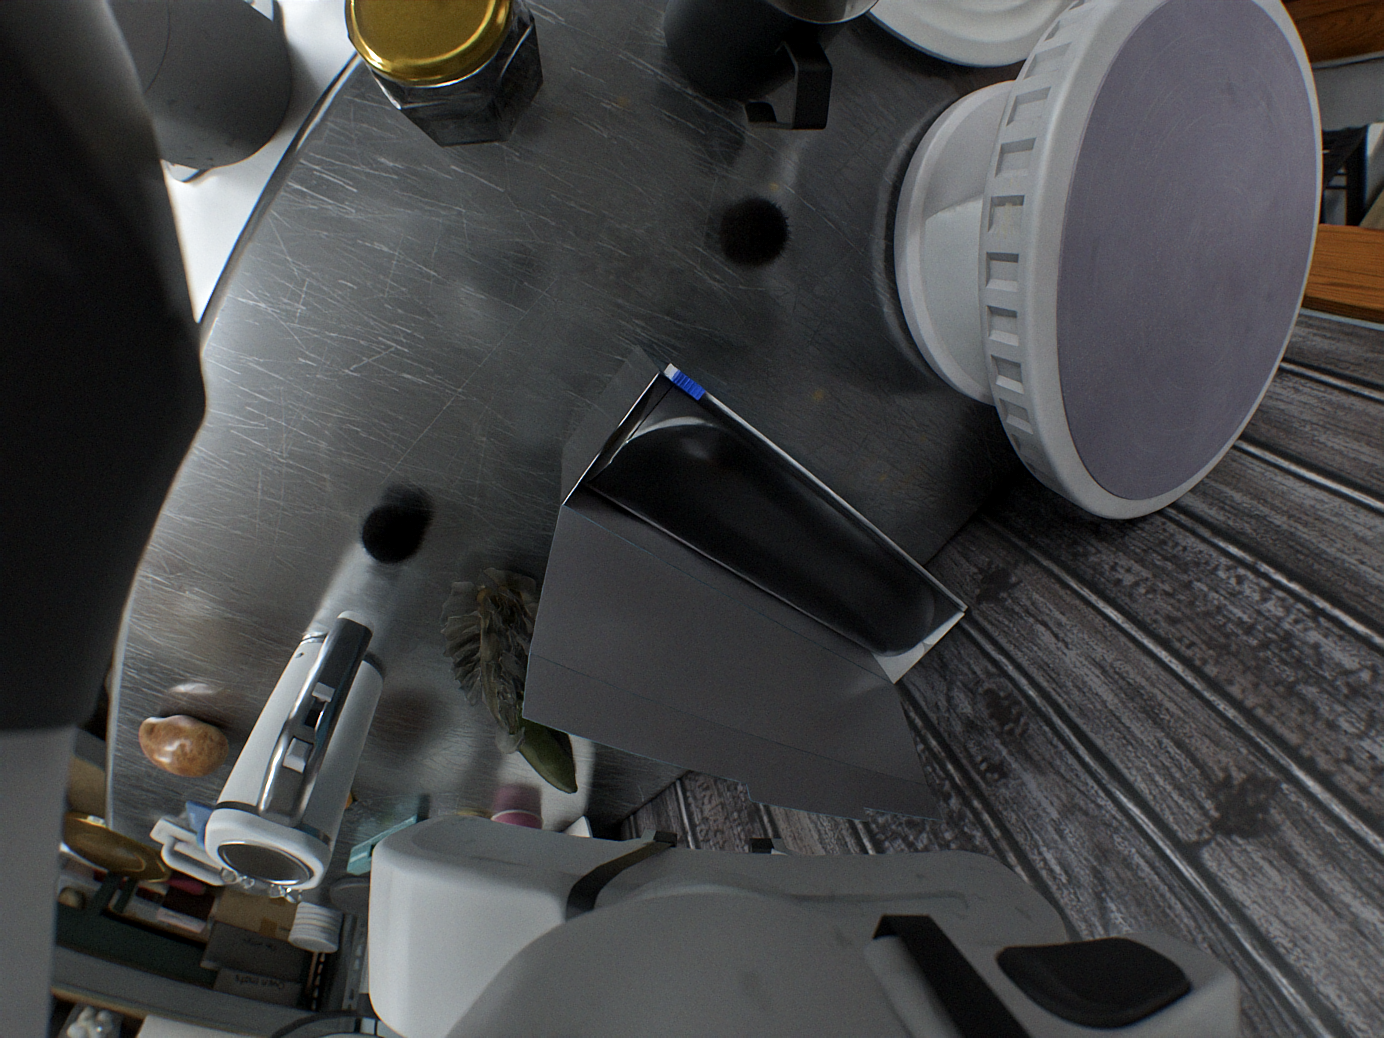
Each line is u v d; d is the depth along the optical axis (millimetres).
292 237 226
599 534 263
